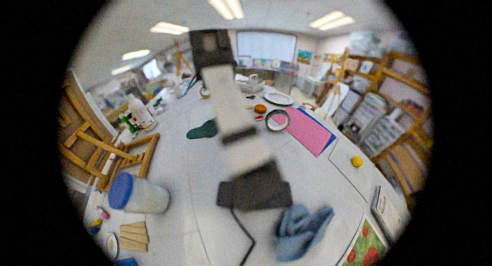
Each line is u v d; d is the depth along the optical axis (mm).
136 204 70
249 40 2453
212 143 313
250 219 144
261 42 2451
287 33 1981
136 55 1418
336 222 94
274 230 114
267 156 106
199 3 599
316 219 116
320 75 2174
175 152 275
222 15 1157
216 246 92
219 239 105
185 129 370
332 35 1138
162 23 739
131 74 1262
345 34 768
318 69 2276
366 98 690
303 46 2184
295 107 516
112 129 180
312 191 175
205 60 123
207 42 147
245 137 104
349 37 713
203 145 305
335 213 112
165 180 193
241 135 104
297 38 2030
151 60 2728
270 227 126
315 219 116
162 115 482
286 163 251
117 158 172
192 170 232
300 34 1888
